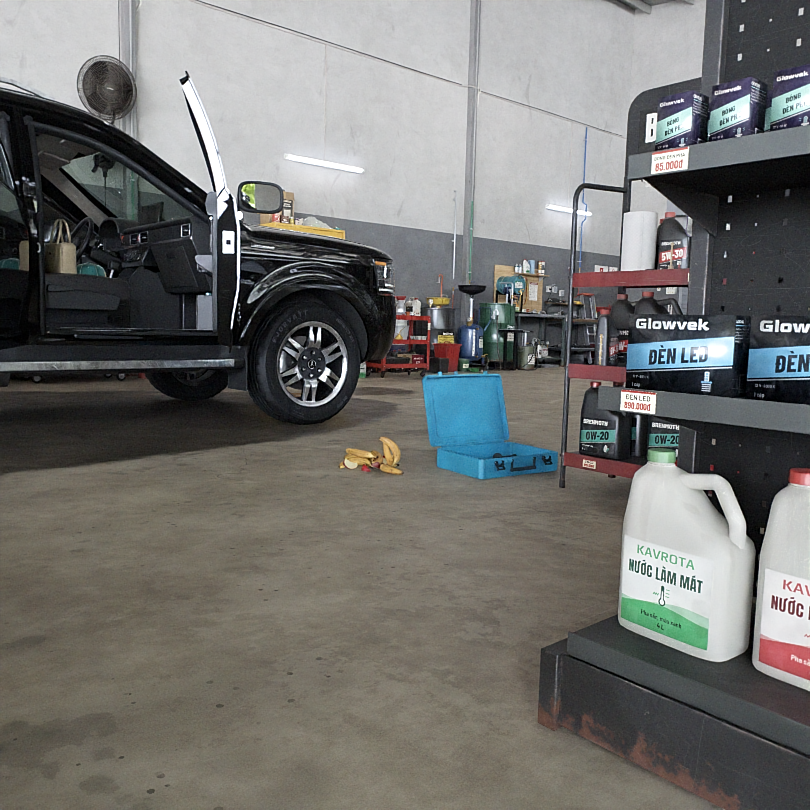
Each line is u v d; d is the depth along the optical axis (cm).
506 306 1138.0
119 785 106.5
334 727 123.2
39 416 487.1
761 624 110.4
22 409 520.3
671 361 116.3
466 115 1139.9
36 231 365.2
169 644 152.8
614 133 1384.5
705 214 138.4
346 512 262.1
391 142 1051.4
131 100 786.3
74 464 333.9
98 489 287.2
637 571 123.1
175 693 133.0
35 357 373.1
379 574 198.5
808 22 128.3
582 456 302.1
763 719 99.8
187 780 108.1
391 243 1068.2
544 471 343.9
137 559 205.7
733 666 112.9
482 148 1168.5
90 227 492.8
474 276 1183.3
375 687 137.0
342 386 492.3
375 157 1035.8
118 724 122.4
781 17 131.5
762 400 106.3
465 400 368.5
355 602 178.3
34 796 103.6
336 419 510.0
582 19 1296.7
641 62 1386.7
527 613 174.2
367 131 1022.9
